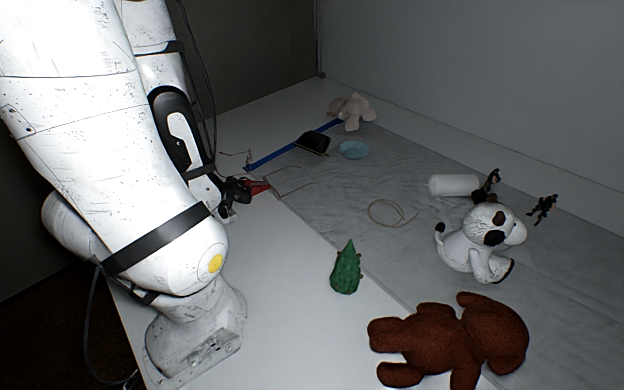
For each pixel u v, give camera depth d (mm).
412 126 1106
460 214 759
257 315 580
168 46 368
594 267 635
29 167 1180
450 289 608
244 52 1578
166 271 262
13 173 1154
